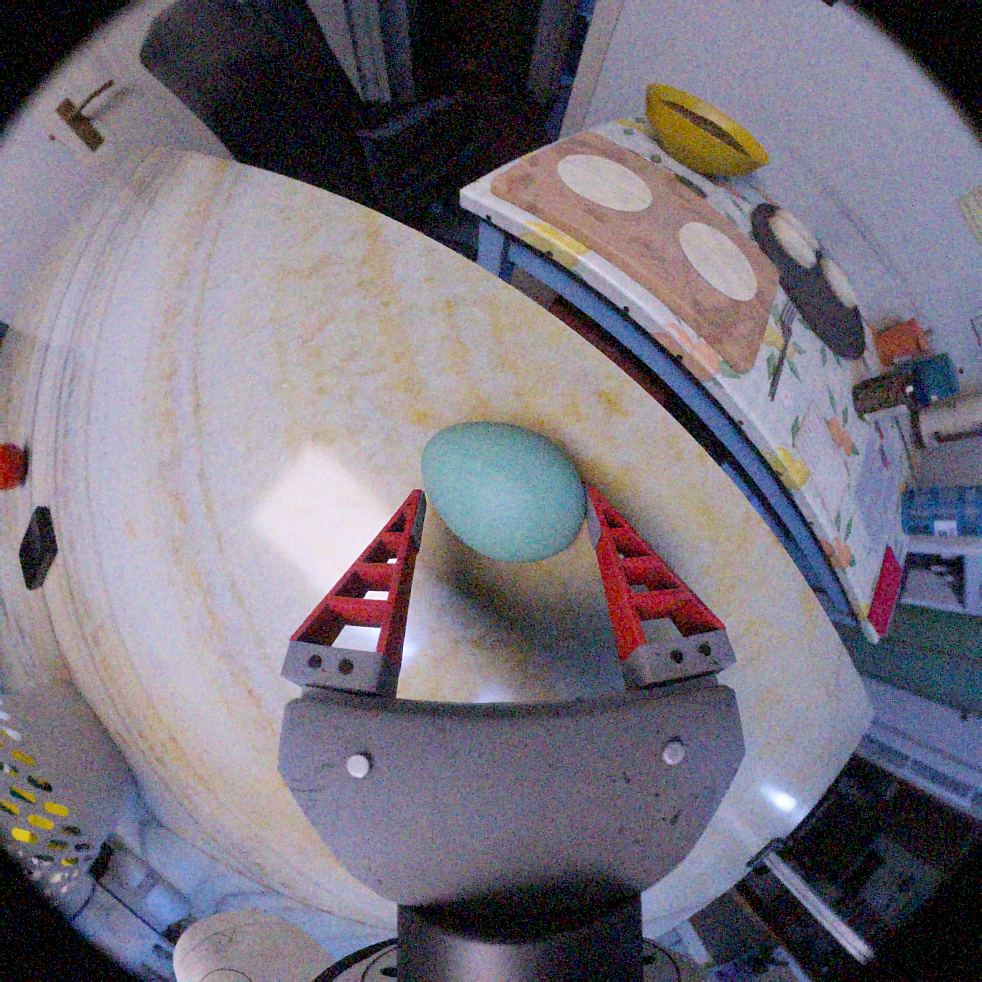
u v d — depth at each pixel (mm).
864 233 225
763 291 274
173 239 166
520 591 171
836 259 323
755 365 283
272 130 292
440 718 64
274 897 124
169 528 156
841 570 294
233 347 167
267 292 171
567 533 124
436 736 60
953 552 199
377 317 175
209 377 165
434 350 176
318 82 186
